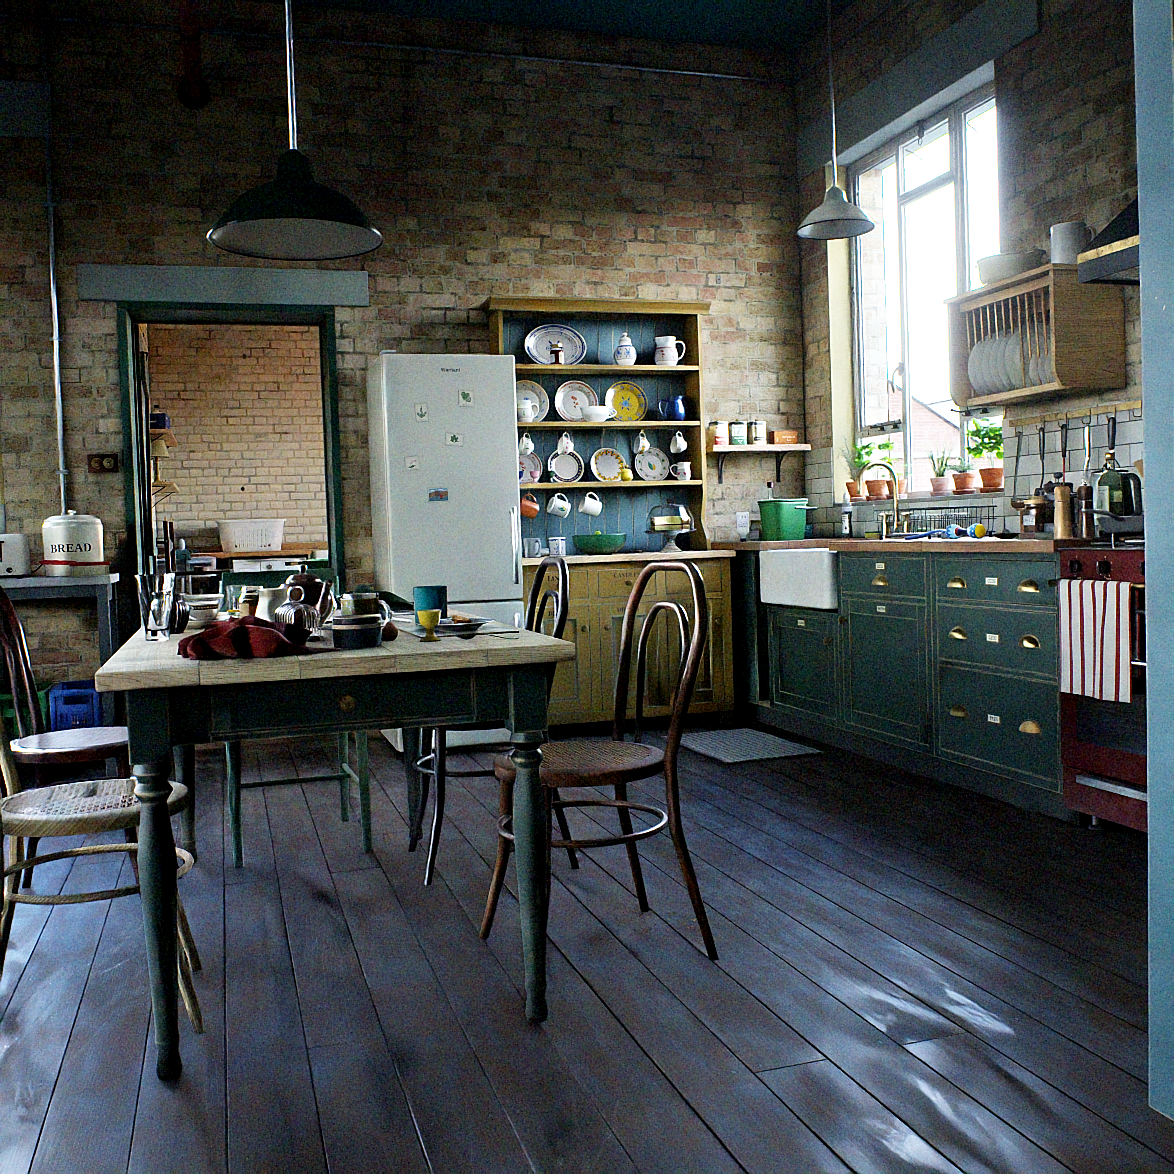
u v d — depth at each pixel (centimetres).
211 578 1024.3
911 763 455.3
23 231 519.2
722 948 270.0
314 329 1044.2
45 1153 186.4
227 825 404.7
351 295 561.3
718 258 618.9
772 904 300.6
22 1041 230.0
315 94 554.9
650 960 264.1
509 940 280.4
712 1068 209.7
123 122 530.4
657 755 266.6
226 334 1021.9
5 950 252.4
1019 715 384.4
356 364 564.5
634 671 563.5
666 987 248.6
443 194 574.4
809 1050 215.5
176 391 1011.1
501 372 520.2
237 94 544.5
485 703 227.7
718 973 254.8
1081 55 422.1
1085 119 421.7
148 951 210.3
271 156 549.9
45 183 521.5
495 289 583.5
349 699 216.8
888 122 541.7
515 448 523.2
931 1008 232.8
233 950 279.1
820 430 621.0
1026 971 249.1
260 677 207.4
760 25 592.1
